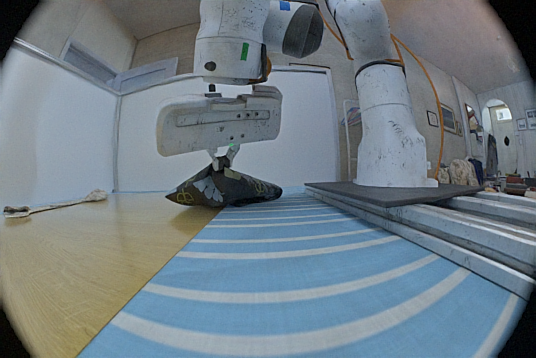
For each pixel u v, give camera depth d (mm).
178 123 187
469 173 1163
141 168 769
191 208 311
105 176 682
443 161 1586
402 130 212
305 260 112
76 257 78
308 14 160
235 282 89
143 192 699
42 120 241
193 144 213
